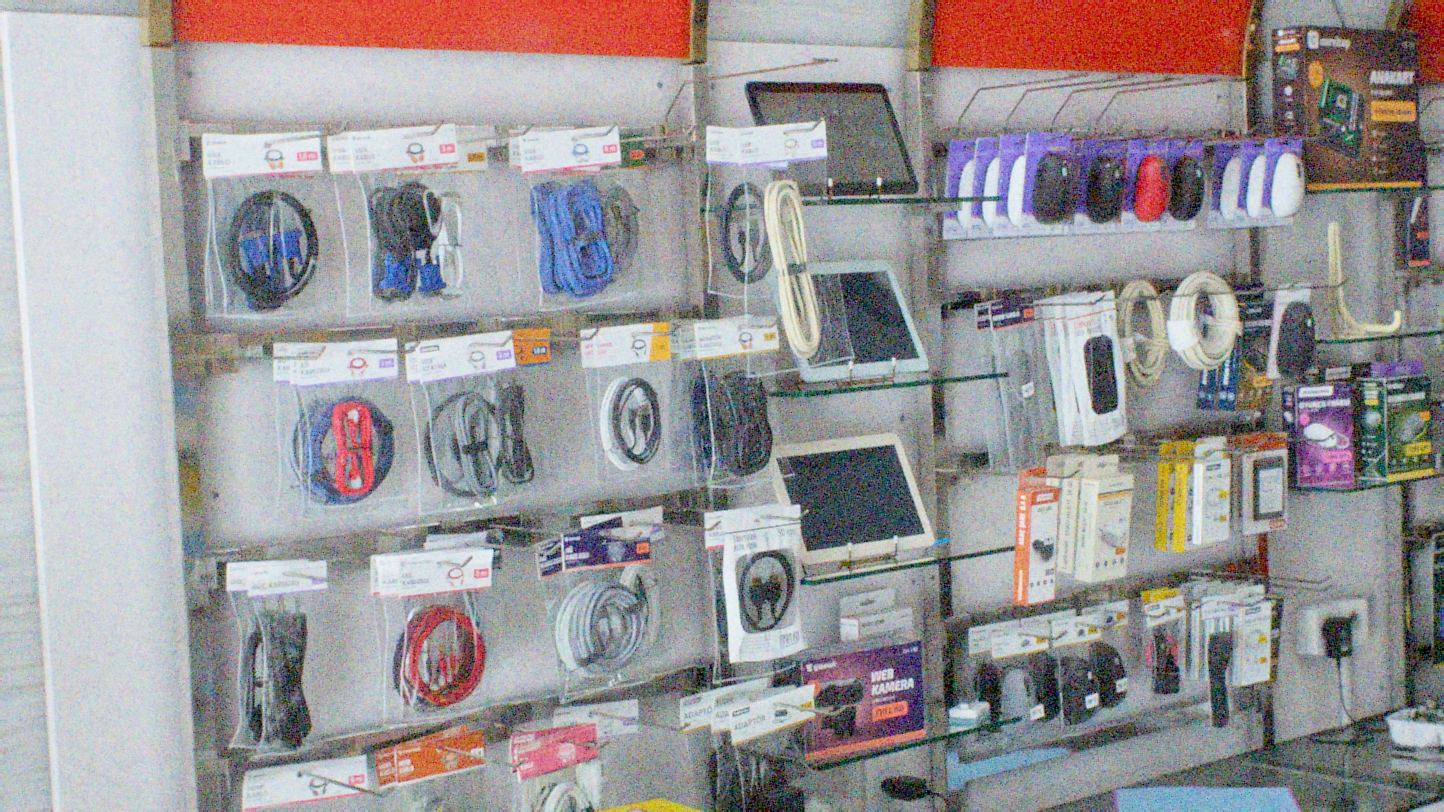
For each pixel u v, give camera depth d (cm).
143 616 244.2
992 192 314.6
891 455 308.4
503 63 273.4
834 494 299.5
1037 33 332.9
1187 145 353.9
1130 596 350.0
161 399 244.6
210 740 246.5
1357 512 393.3
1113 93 348.0
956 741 324.0
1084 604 342.7
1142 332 353.9
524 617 277.3
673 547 292.6
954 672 323.4
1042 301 333.2
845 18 313.2
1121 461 351.3
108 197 240.5
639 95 287.2
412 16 262.4
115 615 242.1
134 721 243.9
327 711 259.4
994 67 327.7
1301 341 353.7
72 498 238.7
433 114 267.0
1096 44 342.0
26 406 237.2
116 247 241.2
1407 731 366.4
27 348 235.6
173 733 246.9
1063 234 341.2
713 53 295.1
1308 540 384.0
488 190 272.4
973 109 327.6
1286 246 378.0
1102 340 331.0
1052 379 331.8
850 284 303.2
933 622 322.2
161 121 241.1
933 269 318.7
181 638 245.4
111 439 241.4
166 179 241.6
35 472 236.6
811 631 308.9
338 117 258.6
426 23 263.8
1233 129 367.0
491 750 274.5
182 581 244.2
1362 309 392.9
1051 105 338.7
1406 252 396.2
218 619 250.1
